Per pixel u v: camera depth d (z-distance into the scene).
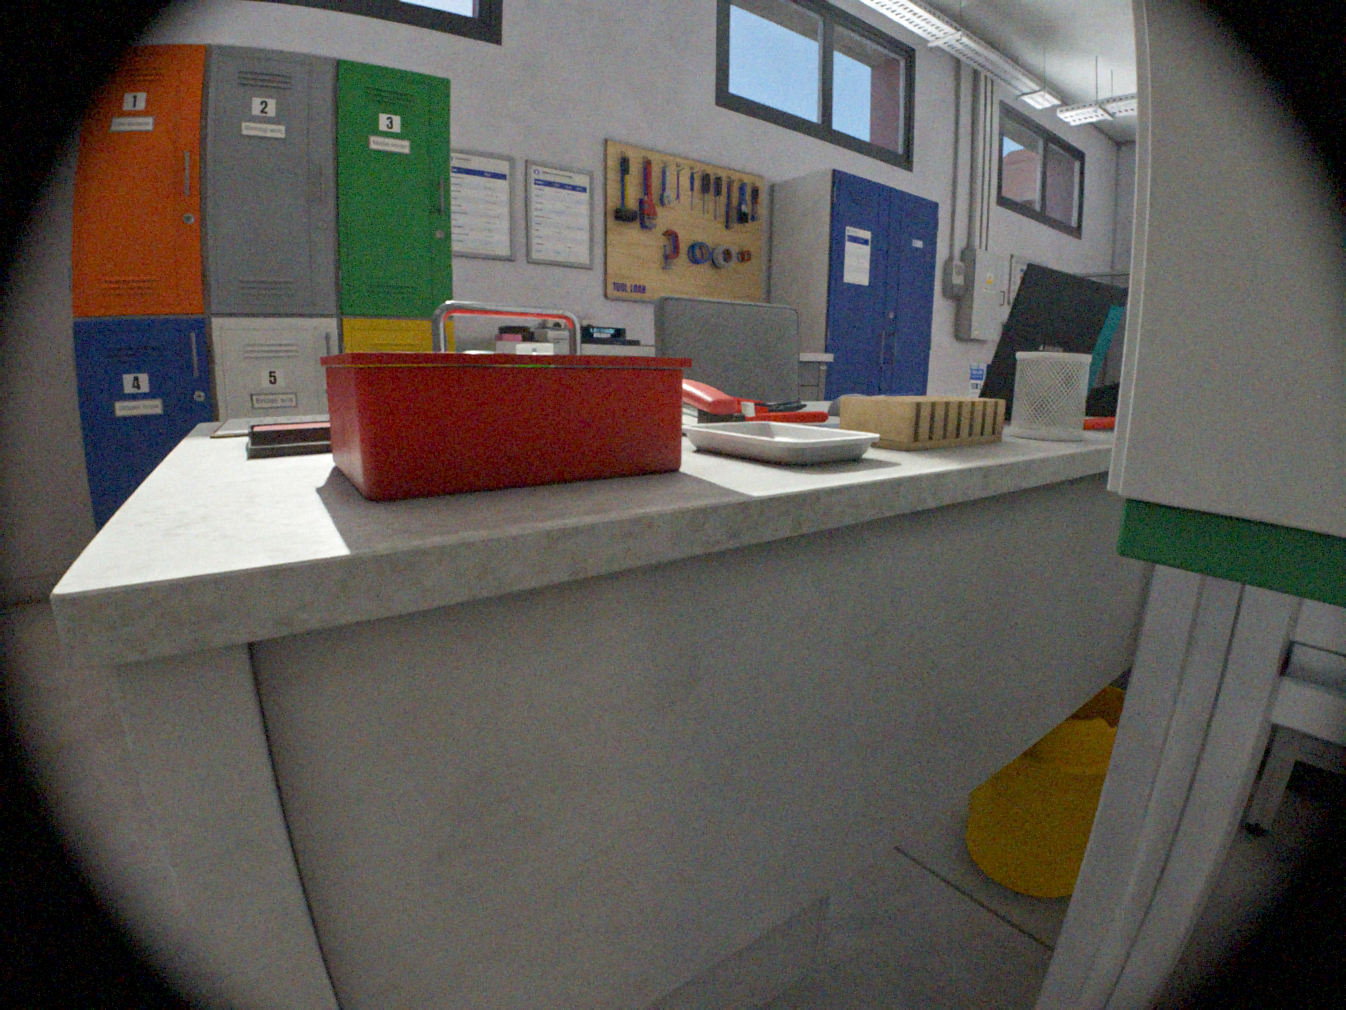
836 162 3.856
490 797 0.320
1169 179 0.173
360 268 2.033
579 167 2.900
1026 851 0.904
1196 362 0.175
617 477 0.398
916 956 0.820
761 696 0.431
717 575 0.387
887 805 0.562
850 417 0.600
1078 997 0.232
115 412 1.685
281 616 0.217
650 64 3.005
